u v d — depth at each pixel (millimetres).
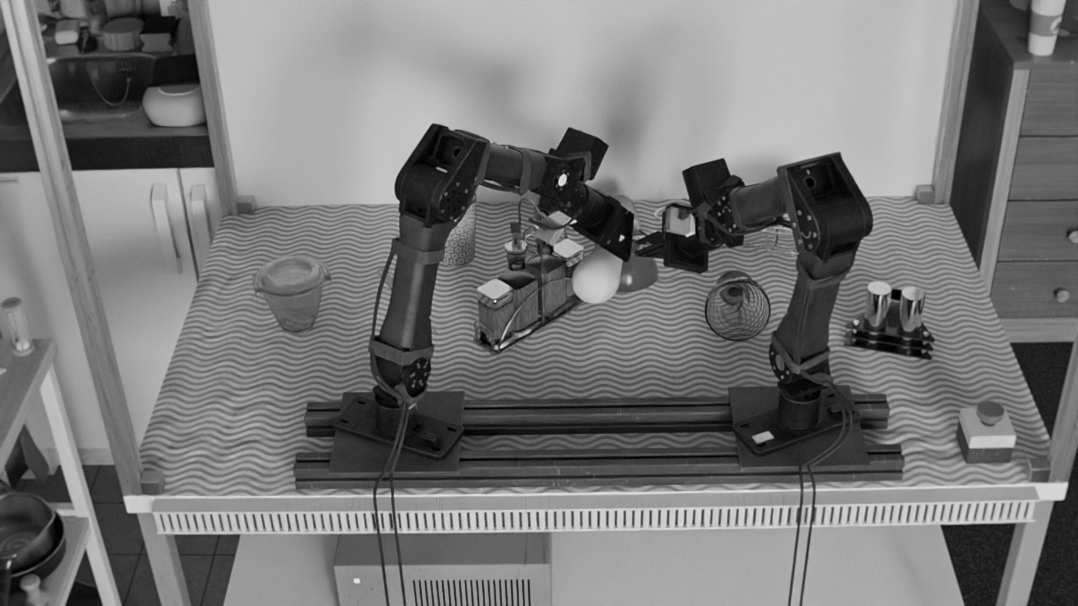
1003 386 2250
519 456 2083
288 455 2157
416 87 2611
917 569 2671
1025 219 3409
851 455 2056
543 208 2227
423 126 2657
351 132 2665
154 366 3075
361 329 2419
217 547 3089
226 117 2648
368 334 2406
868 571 2671
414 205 1977
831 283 1921
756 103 2624
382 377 2065
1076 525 3075
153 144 2756
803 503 2048
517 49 2566
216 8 2521
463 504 2065
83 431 3185
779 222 2075
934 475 2084
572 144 2224
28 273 2938
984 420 2075
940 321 2398
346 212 2732
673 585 2657
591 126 2655
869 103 2621
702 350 2348
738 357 2330
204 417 2235
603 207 2285
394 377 2042
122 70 3094
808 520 2063
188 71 2803
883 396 2174
